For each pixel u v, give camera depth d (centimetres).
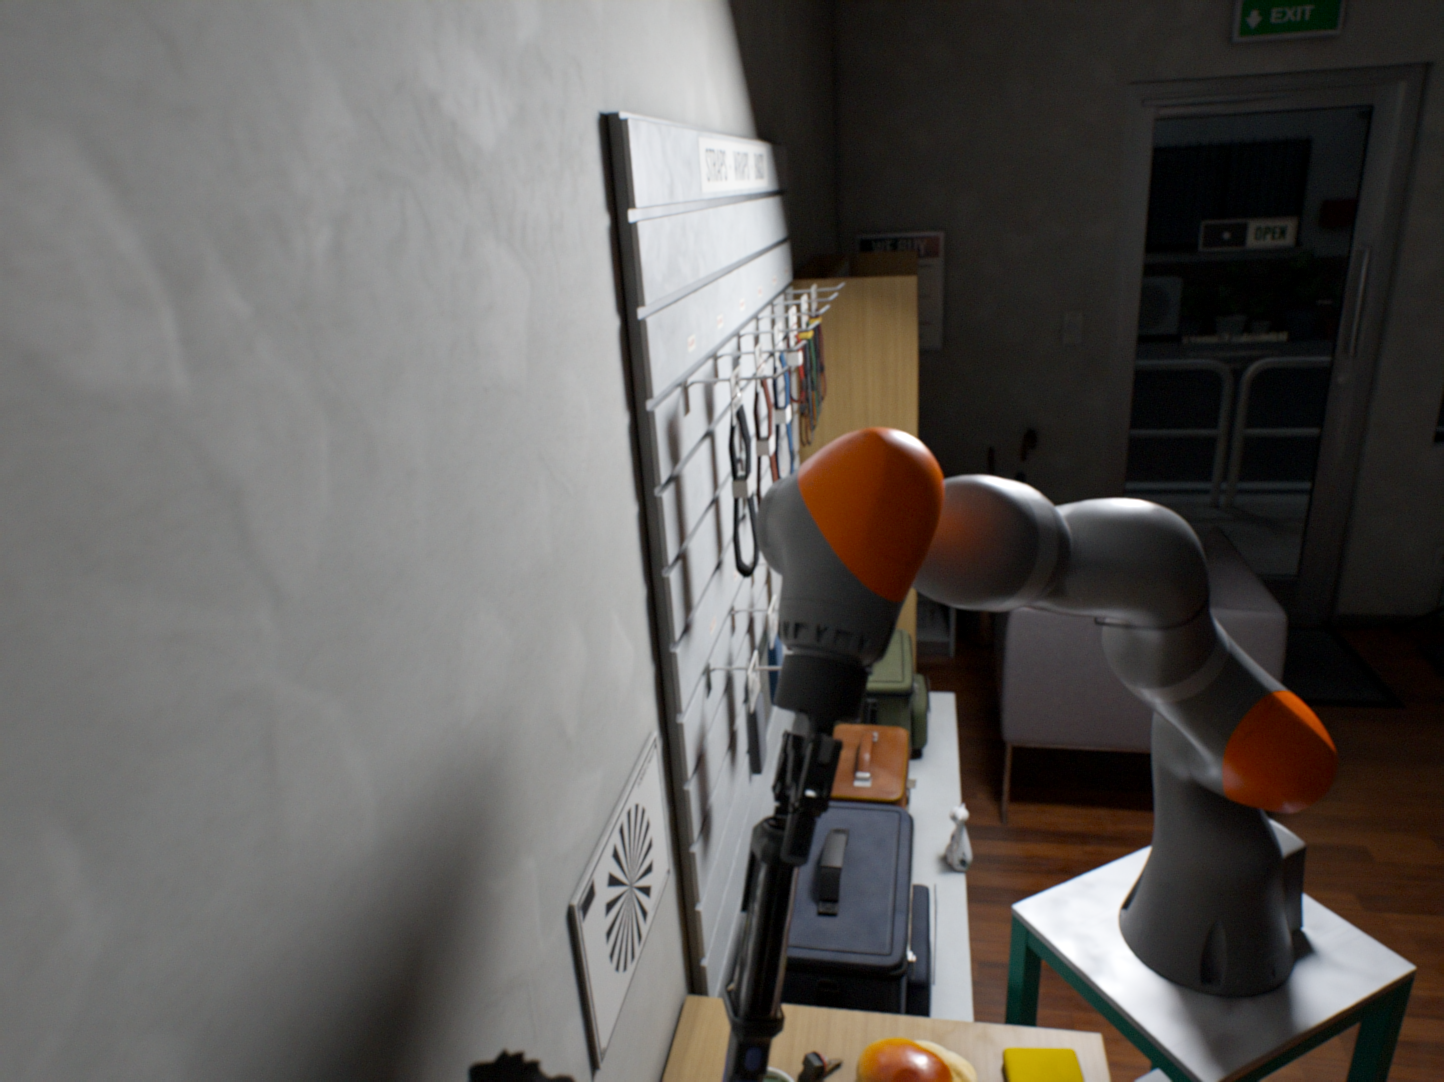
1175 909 135.3
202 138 41.6
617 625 101.1
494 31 70.3
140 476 38.5
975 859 270.2
